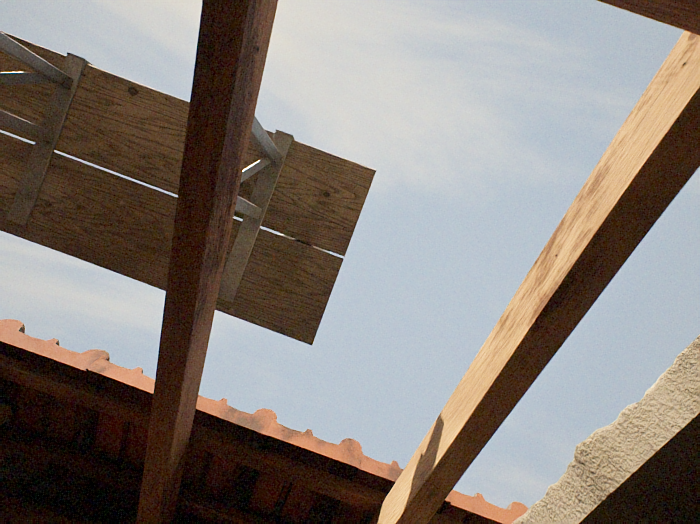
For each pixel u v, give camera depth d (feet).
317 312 2.273
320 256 2.273
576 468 1.785
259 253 2.273
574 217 1.388
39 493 2.850
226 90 1.219
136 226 2.273
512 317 1.576
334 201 2.273
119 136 2.273
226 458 2.651
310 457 2.566
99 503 2.989
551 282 1.382
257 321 2.273
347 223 2.273
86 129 2.273
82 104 2.273
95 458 2.733
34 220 2.273
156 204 2.273
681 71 1.126
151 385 2.426
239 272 2.253
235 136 1.375
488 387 1.559
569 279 1.306
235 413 2.442
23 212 2.253
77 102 2.273
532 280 1.524
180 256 1.510
